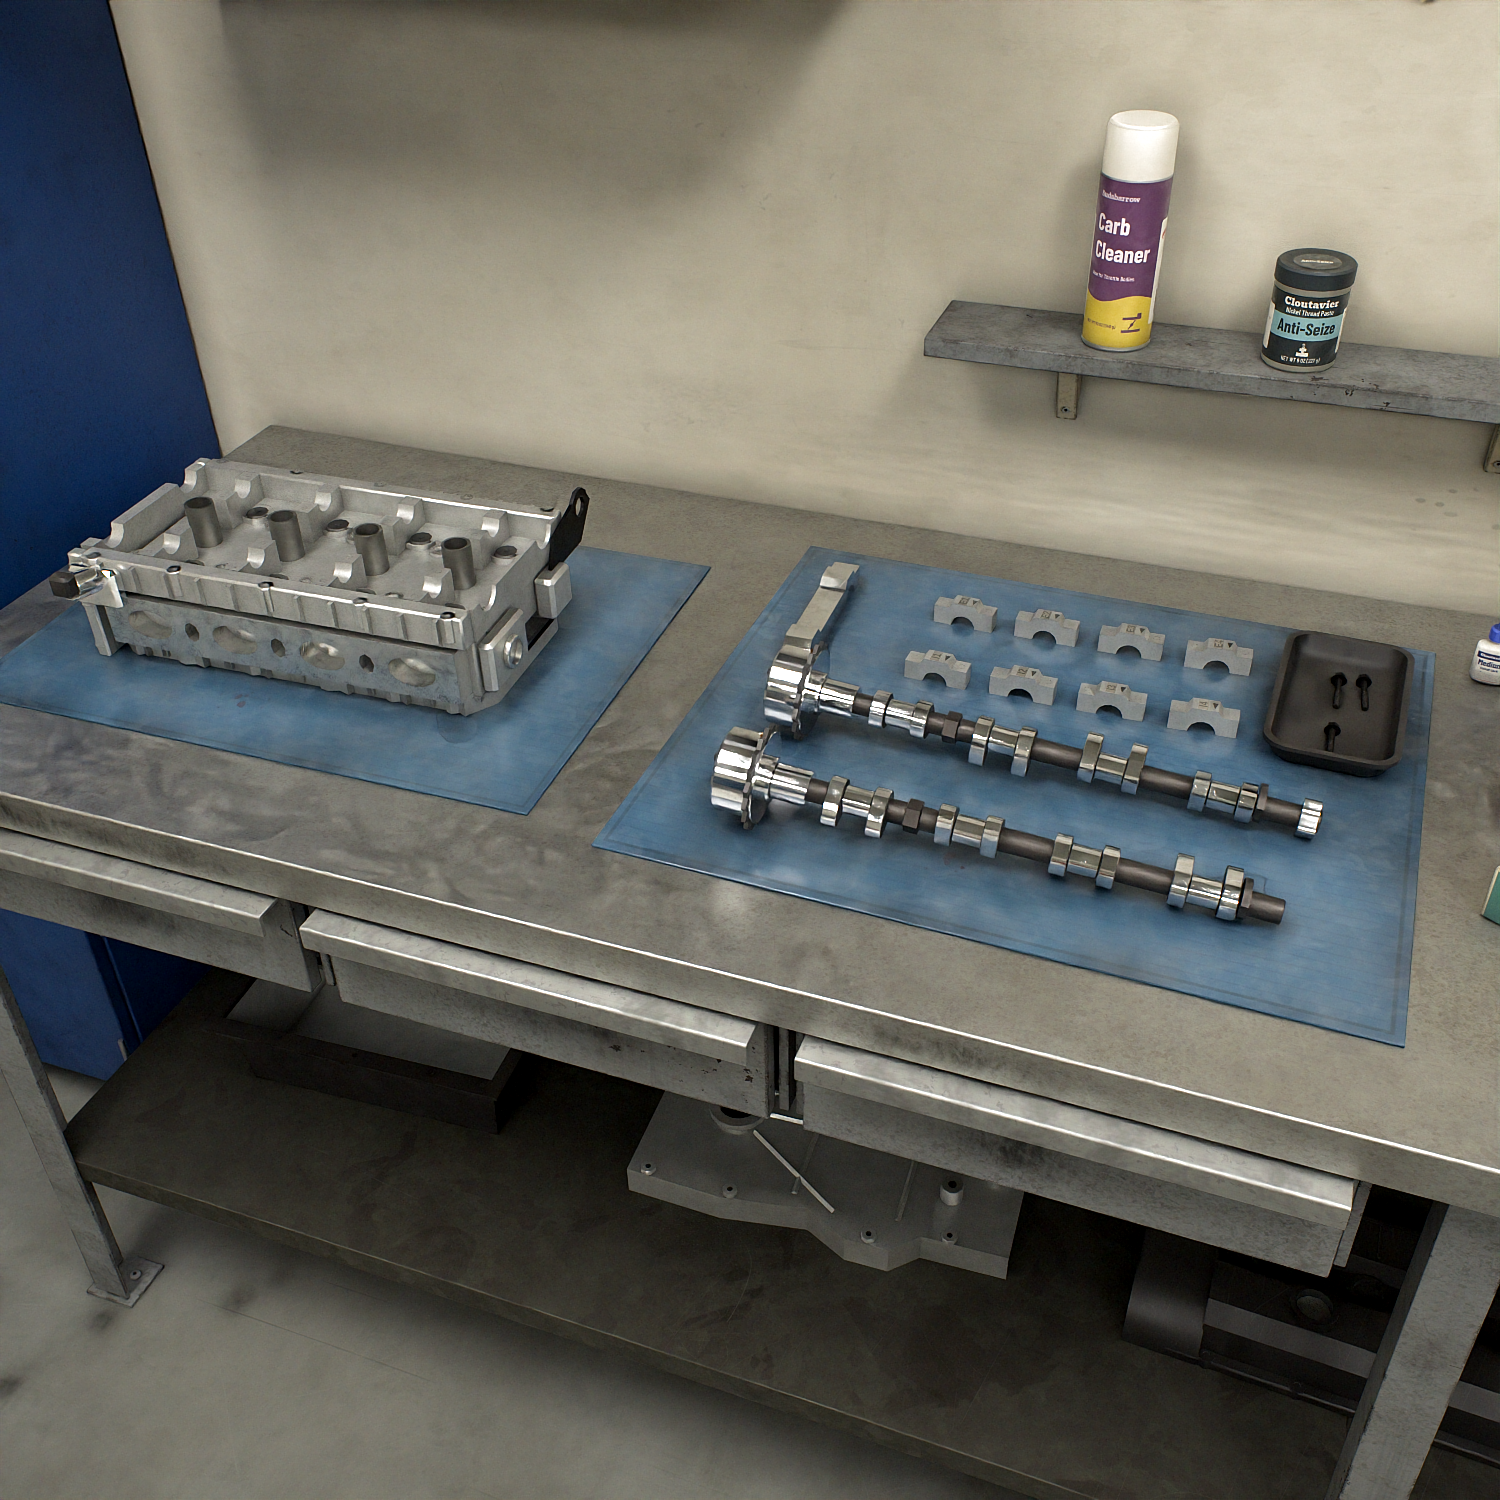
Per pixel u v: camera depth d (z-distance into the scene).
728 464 1.840
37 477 1.810
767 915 1.268
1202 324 1.556
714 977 1.222
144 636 1.558
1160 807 1.368
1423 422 1.536
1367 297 1.488
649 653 1.588
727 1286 1.716
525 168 1.717
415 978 1.379
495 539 1.570
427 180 1.768
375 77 1.719
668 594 1.676
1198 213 1.498
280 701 1.523
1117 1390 1.612
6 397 1.746
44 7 1.698
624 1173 1.841
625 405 1.843
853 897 1.280
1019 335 1.544
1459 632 1.593
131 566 1.507
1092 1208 1.238
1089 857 1.260
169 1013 2.065
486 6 1.629
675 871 1.314
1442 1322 1.208
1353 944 1.227
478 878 1.311
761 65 1.564
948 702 1.503
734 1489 1.813
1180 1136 1.144
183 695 1.534
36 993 2.170
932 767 1.420
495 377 1.886
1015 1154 1.233
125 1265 2.066
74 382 1.836
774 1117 1.855
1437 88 1.373
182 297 1.984
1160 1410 1.594
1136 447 1.652
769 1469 1.831
